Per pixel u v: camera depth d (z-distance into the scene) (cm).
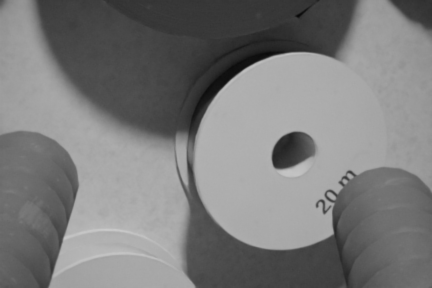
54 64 35.6
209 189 36.1
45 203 12.7
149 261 36.2
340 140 37.1
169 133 37.6
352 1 38.3
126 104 36.8
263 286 40.7
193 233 39.1
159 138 37.6
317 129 36.6
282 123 36.2
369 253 12.6
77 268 35.4
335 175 37.4
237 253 39.9
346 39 38.7
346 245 13.3
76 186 14.1
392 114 40.2
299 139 38.2
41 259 11.9
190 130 37.2
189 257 39.4
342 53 38.8
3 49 34.9
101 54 36.0
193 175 37.7
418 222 12.9
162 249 38.7
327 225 37.9
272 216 37.1
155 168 37.9
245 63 36.9
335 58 38.8
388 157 40.7
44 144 13.8
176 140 37.6
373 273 12.3
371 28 38.8
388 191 13.6
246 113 35.6
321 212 37.7
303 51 38.1
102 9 35.6
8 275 11.1
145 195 38.1
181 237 39.0
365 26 38.7
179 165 37.9
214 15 34.2
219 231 39.4
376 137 37.5
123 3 33.1
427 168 41.4
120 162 37.4
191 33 34.1
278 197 37.0
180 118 37.4
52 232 12.5
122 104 36.8
